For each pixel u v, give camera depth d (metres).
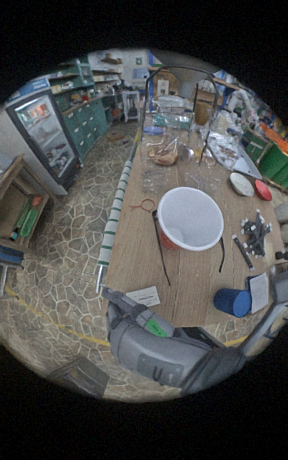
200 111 0.434
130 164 0.466
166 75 0.489
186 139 0.418
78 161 1.420
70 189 1.462
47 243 1.151
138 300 0.187
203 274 0.204
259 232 0.206
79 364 0.502
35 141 0.618
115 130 2.216
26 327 0.702
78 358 0.605
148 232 0.249
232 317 0.154
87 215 1.265
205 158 0.315
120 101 3.421
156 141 0.407
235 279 0.189
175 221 0.226
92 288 0.948
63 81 0.804
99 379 0.433
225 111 0.338
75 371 0.402
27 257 1.084
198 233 0.183
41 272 1.010
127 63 2.030
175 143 0.399
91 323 0.804
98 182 1.467
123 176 0.427
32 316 0.781
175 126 0.449
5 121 0.329
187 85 0.155
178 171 0.323
